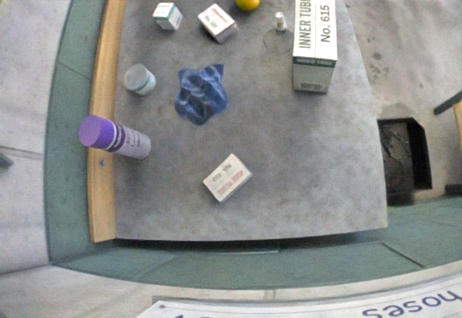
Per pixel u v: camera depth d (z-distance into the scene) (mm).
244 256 532
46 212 458
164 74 670
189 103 610
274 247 598
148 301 293
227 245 675
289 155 563
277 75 590
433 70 1244
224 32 603
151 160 648
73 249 514
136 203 646
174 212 616
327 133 546
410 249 376
